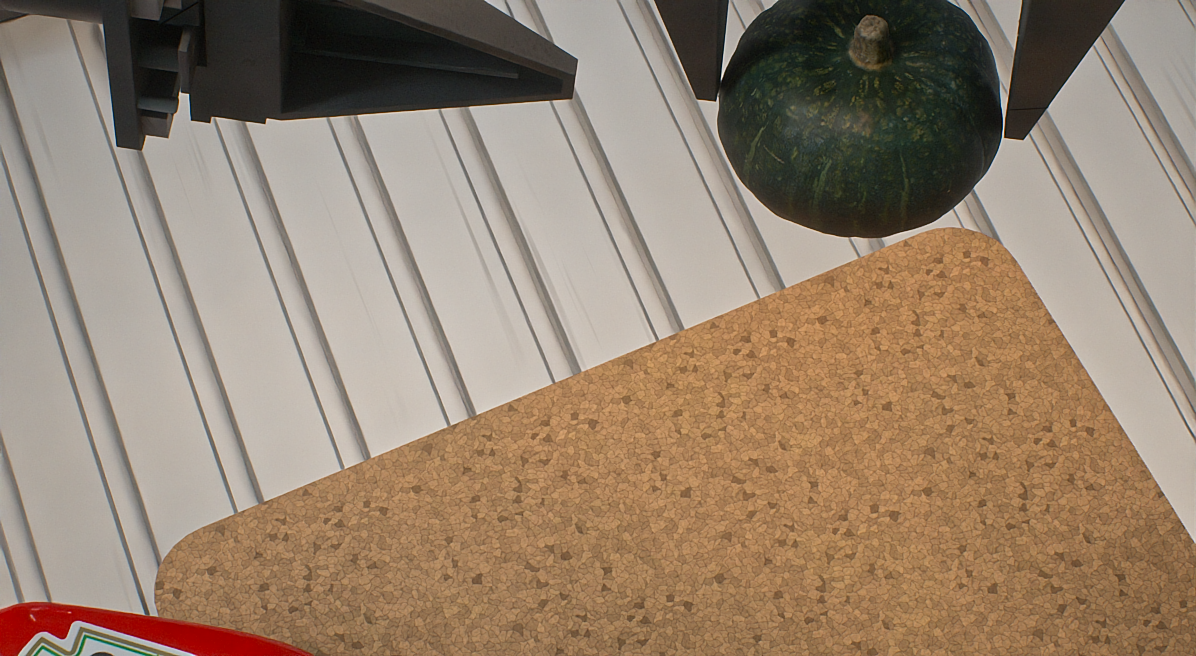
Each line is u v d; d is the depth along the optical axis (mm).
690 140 1075
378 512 984
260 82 712
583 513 981
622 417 999
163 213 1052
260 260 1040
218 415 1022
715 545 973
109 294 1035
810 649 952
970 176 737
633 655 953
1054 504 976
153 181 1059
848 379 1004
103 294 1035
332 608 966
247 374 1016
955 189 737
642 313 1023
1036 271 1027
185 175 1060
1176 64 1071
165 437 1004
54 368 1020
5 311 1033
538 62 721
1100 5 677
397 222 1047
